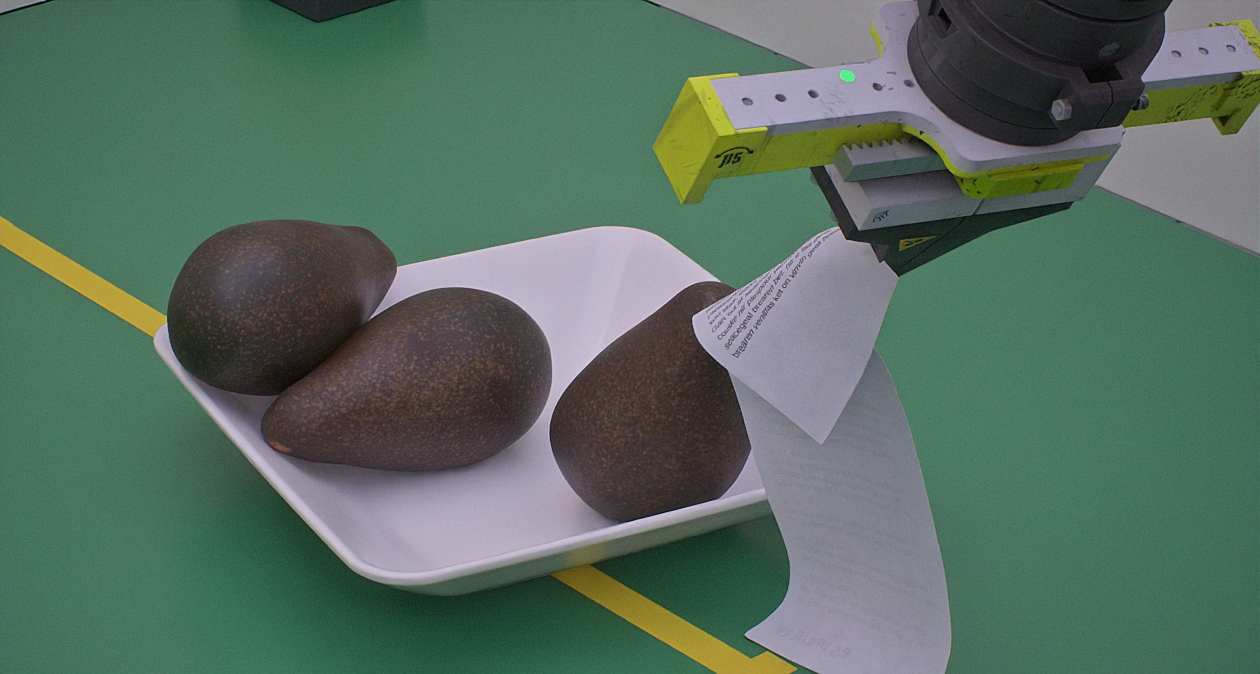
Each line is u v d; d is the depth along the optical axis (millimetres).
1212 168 1345
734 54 1525
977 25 832
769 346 978
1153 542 1131
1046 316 1287
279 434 1101
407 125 1443
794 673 1052
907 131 864
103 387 1217
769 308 976
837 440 1028
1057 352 1259
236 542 1118
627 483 1081
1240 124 934
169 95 1469
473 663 1054
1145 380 1240
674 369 1056
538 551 1029
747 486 1134
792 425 1039
